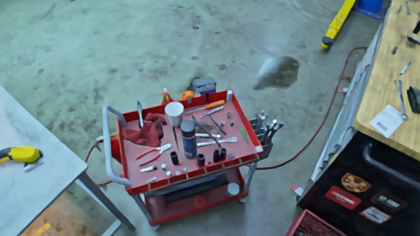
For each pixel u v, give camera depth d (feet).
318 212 4.836
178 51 9.147
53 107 7.365
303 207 5.046
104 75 8.278
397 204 3.399
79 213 5.428
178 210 5.007
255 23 10.433
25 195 2.676
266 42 9.600
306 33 10.064
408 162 2.841
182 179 3.616
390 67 3.530
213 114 4.466
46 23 10.349
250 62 8.831
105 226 5.279
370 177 3.388
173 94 7.788
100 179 5.971
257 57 9.014
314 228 5.340
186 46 9.344
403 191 3.177
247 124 4.133
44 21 10.458
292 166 6.301
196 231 5.284
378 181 3.344
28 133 3.215
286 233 5.206
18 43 9.447
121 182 3.170
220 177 5.172
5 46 9.337
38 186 2.755
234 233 5.272
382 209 3.666
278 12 11.060
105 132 3.429
